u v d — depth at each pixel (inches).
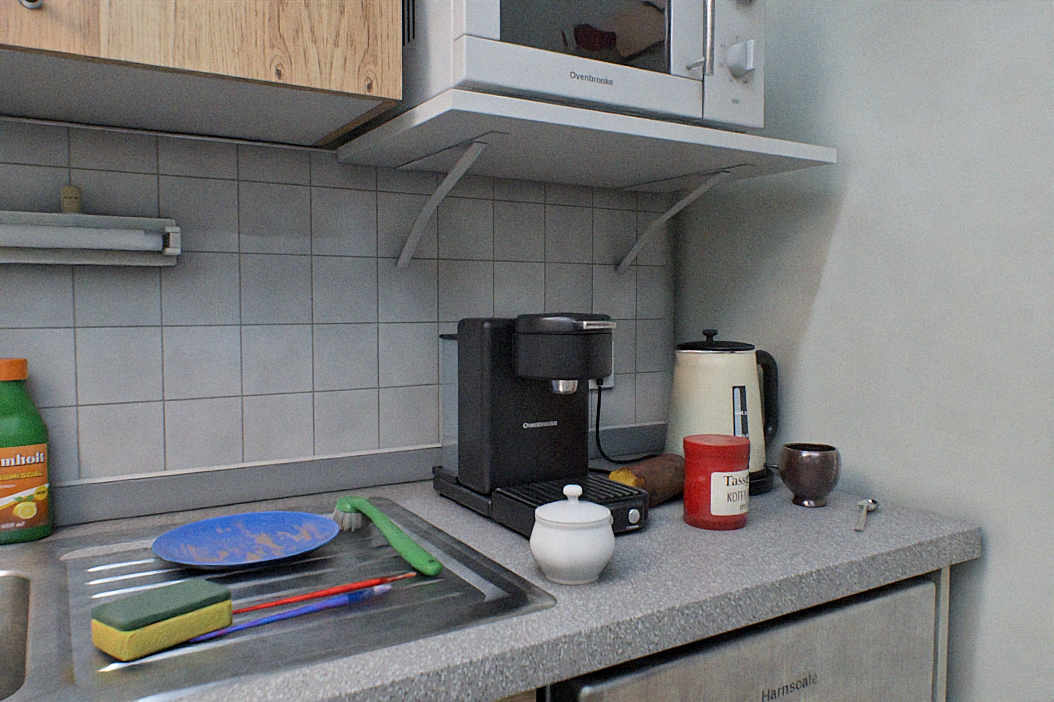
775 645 33.75
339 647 25.67
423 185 49.15
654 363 59.55
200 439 43.18
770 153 43.16
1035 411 38.58
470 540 37.54
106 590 31.50
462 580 32.65
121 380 41.04
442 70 35.63
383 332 48.30
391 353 48.64
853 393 47.34
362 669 24.47
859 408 47.02
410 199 48.76
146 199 41.20
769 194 52.38
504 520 38.94
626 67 38.25
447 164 46.82
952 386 42.11
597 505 32.85
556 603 29.74
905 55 43.81
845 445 47.93
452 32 34.79
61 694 22.73
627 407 58.43
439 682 24.63
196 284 42.66
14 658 32.71
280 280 44.95
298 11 32.79
